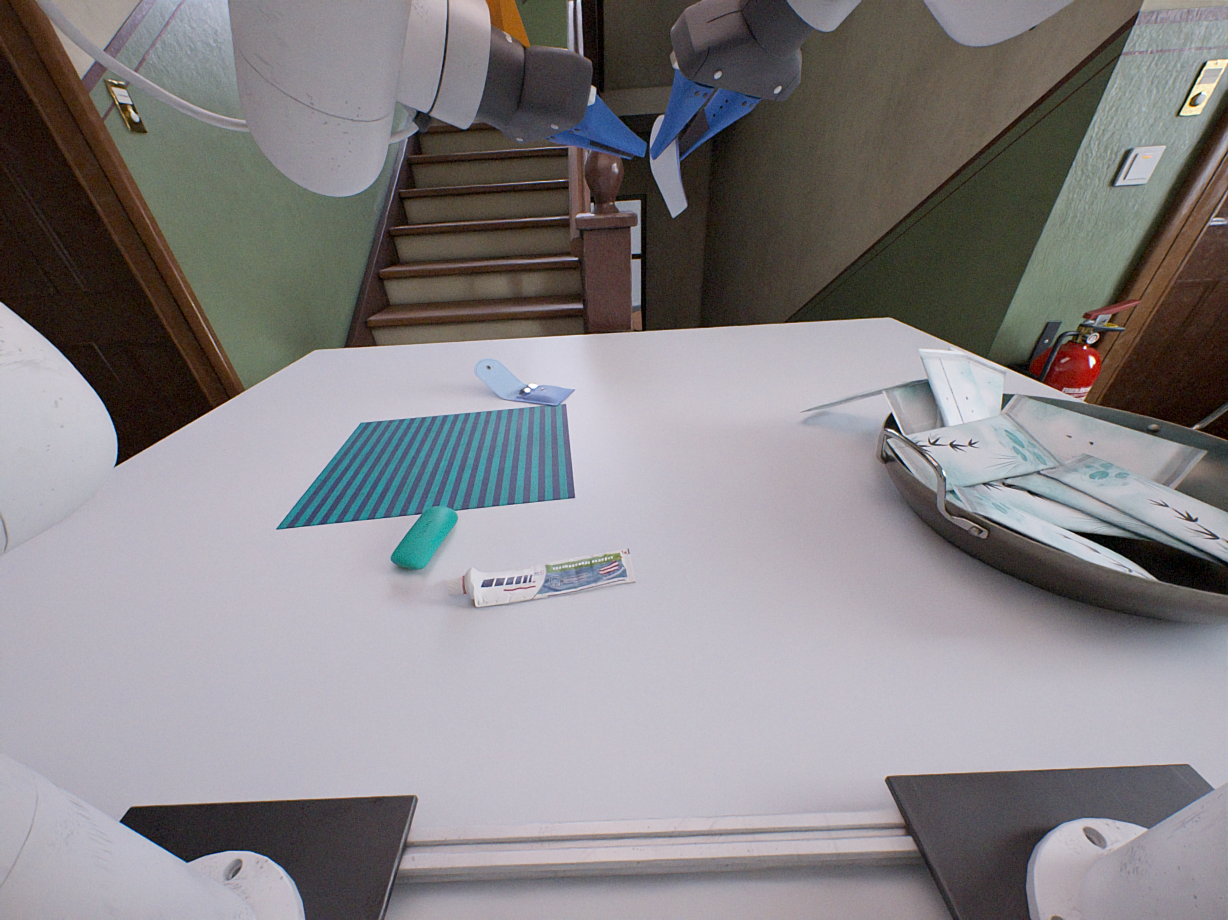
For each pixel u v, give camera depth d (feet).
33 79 3.215
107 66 0.637
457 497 1.849
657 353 3.304
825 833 0.804
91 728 1.097
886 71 5.801
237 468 2.164
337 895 0.744
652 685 1.116
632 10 8.530
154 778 0.992
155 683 1.194
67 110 3.300
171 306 4.089
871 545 1.493
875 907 0.759
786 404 2.450
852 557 1.451
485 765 0.980
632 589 1.385
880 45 5.892
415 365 3.362
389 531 1.690
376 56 0.700
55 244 4.419
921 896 0.767
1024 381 2.542
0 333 0.367
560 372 3.068
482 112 1.057
